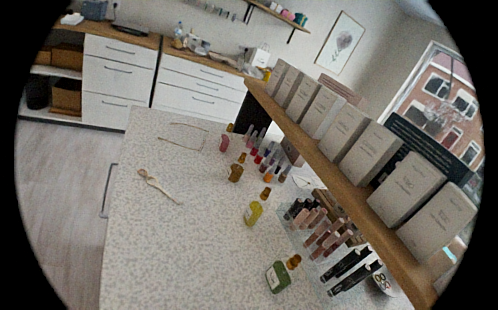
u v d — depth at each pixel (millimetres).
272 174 661
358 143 401
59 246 974
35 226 969
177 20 1931
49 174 1265
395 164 395
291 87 605
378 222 325
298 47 2522
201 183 554
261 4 1875
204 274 368
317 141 518
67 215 1128
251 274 405
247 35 2245
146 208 427
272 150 885
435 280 257
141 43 1461
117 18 1735
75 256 982
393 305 465
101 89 1560
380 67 3025
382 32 2732
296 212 578
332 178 384
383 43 2861
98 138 1746
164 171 533
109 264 312
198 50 1784
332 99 471
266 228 520
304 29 2163
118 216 385
